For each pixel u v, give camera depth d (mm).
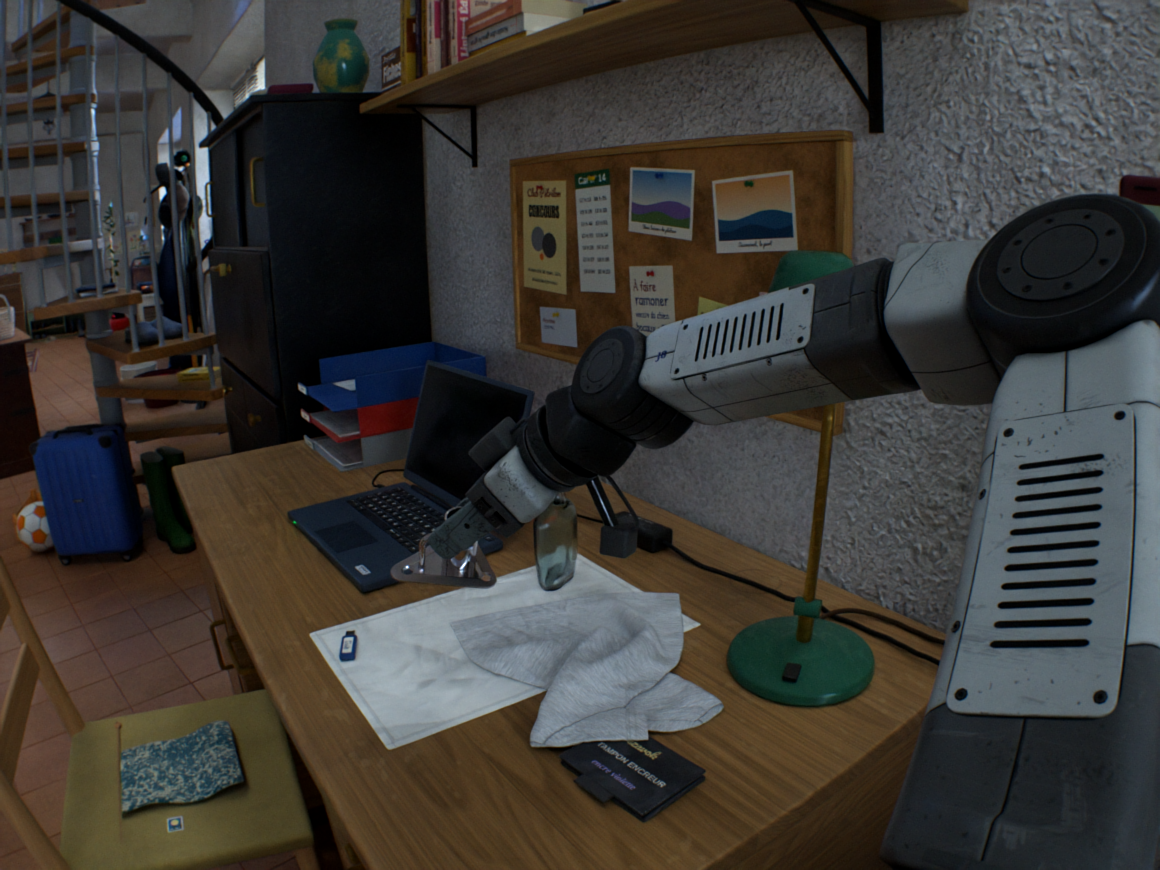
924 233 802
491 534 1142
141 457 2817
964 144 732
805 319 418
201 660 2063
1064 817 154
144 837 858
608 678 785
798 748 676
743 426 1107
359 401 1455
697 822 590
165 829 880
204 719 1137
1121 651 173
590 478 589
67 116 8220
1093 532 204
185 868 830
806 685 745
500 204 1549
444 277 1825
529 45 983
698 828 583
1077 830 149
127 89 6191
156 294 2438
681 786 619
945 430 830
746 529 1140
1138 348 234
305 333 1717
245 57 4322
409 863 546
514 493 578
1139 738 157
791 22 811
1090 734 165
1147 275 239
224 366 2323
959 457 820
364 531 1153
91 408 5145
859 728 695
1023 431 250
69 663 1974
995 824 162
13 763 771
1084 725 168
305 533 1162
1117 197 274
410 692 781
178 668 2015
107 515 2584
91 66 2527
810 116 893
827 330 403
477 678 809
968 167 735
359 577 1006
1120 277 247
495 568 1070
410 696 774
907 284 362
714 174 1031
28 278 9031
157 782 955
